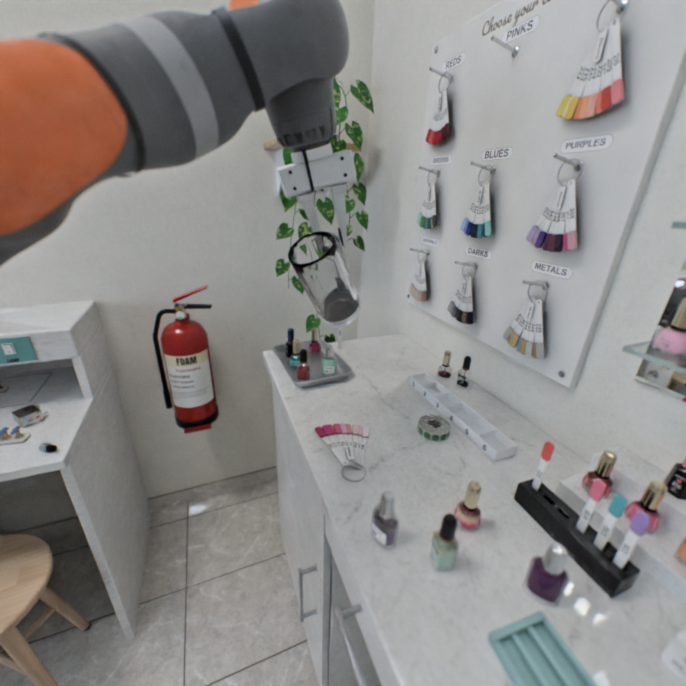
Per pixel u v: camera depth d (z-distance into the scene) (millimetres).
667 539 446
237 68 380
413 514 501
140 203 1055
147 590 1197
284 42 391
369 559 436
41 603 1147
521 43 624
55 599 960
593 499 428
